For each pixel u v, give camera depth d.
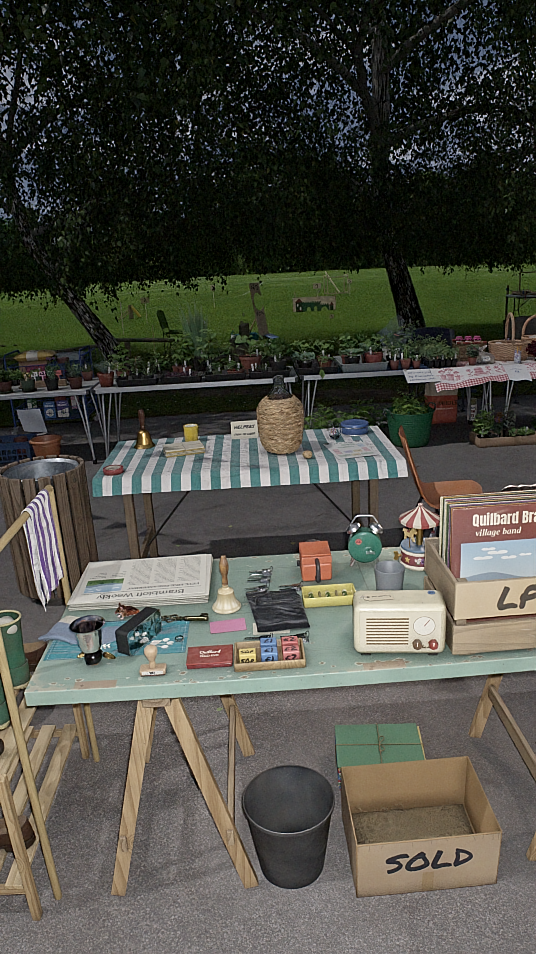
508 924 1.667
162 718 2.567
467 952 1.603
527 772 2.185
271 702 2.632
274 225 7.596
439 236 9.016
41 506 1.871
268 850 1.764
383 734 2.273
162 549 4.135
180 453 3.435
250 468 3.166
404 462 3.166
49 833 2.038
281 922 1.717
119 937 1.691
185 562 2.093
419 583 1.930
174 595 1.885
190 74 5.737
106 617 1.831
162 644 1.684
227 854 1.939
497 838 1.731
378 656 1.586
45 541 1.886
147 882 1.855
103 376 5.830
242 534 4.302
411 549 2.007
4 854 1.798
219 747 2.394
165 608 1.866
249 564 2.114
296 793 1.958
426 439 6.046
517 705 2.523
